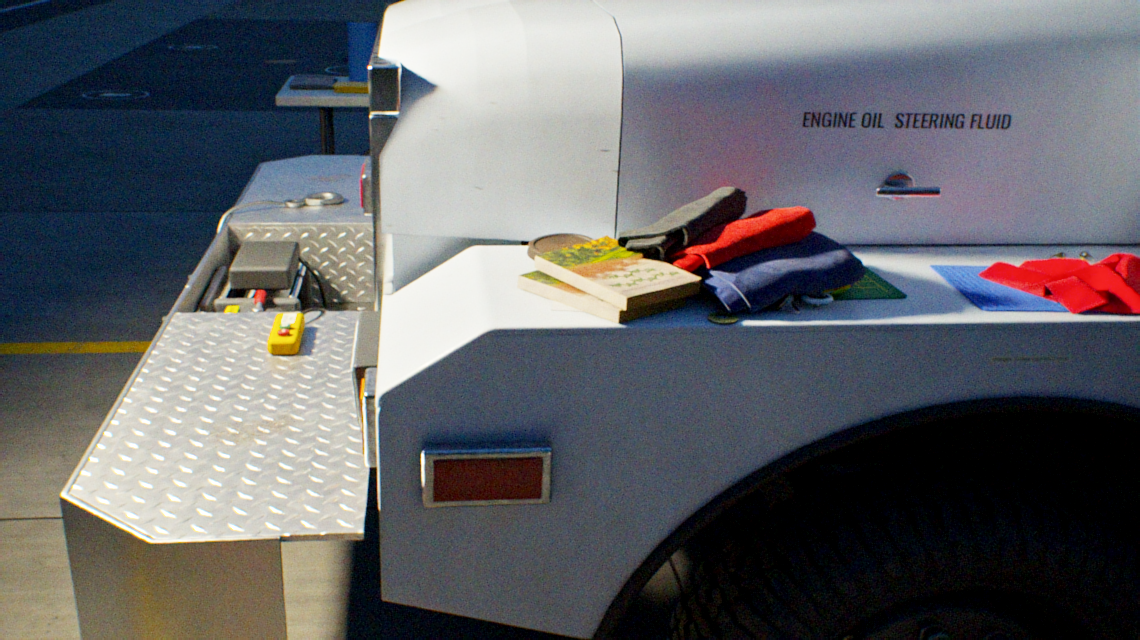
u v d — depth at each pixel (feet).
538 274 4.710
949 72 5.241
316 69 34.403
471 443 4.420
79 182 19.469
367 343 4.915
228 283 7.387
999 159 5.421
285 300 7.145
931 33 5.231
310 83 15.284
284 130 24.666
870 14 5.281
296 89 15.184
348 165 10.430
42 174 19.960
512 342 4.300
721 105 5.165
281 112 26.861
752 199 5.353
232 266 7.167
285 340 5.885
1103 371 4.658
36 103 27.028
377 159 5.303
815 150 5.296
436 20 5.946
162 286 14.261
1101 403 4.684
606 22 5.259
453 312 4.642
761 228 4.608
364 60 15.860
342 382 5.603
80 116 25.545
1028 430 7.010
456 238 5.488
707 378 4.456
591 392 4.421
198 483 4.574
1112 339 4.604
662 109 5.140
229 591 4.253
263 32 44.381
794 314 4.517
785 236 4.642
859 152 5.325
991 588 5.110
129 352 12.118
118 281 14.398
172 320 6.371
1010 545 4.941
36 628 7.455
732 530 8.935
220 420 5.144
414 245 5.477
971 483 5.244
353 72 15.943
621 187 5.255
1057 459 7.118
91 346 12.245
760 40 5.163
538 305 4.527
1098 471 7.191
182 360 5.812
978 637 5.364
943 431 6.940
